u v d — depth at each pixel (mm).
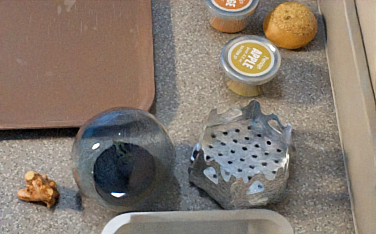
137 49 930
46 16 959
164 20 968
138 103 879
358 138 790
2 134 849
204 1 931
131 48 932
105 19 960
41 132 853
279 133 831
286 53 941
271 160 822
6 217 785
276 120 810
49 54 920
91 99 881
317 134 867
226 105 887
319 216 801
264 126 849
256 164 818
